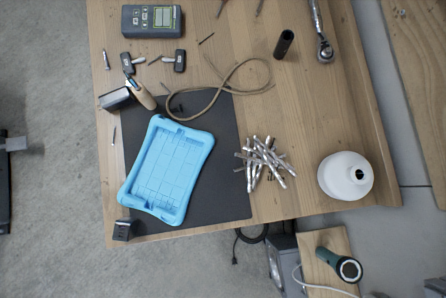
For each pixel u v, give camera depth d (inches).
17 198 54.52
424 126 16.58
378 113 20.74
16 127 56.94
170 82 23.40
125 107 22.87
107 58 23.69
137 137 22.46
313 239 30.50
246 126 22.85
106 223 21.37
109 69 23.28
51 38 60.41
